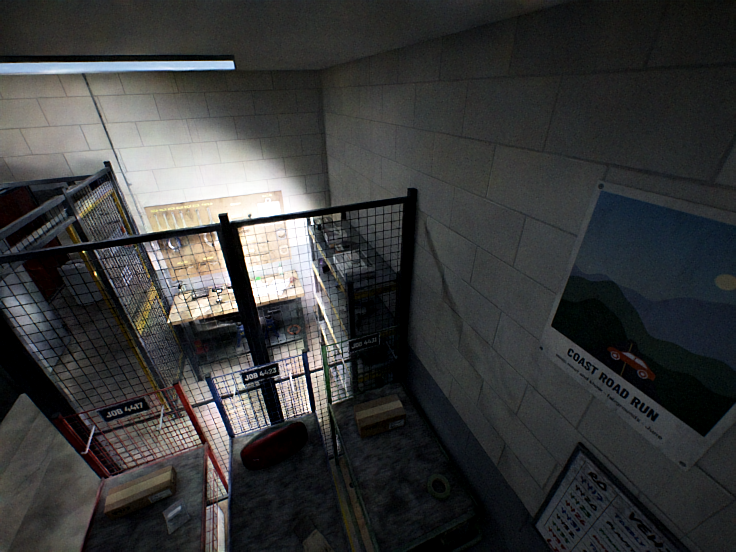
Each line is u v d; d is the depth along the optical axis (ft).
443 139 4.541
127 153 8.998
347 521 7.647
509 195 3.588
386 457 5.965
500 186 3.689
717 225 1.990
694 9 1.904
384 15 2.874
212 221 10.542
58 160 8.534
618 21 2.282
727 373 2.083
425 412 7.183
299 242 12.204
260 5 2.414
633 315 2.572
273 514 5.201
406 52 4.995
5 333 4.334
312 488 5.531
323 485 5.569
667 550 2.650
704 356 2.183
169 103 8.794
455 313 5.161
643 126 2.269
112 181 8.997
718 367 2.122
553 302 3.310
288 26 3.221
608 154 2.527
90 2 2.174
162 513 5.250
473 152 4.006
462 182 4.331
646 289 2.445
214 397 5.734
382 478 5.643
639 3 2.147
